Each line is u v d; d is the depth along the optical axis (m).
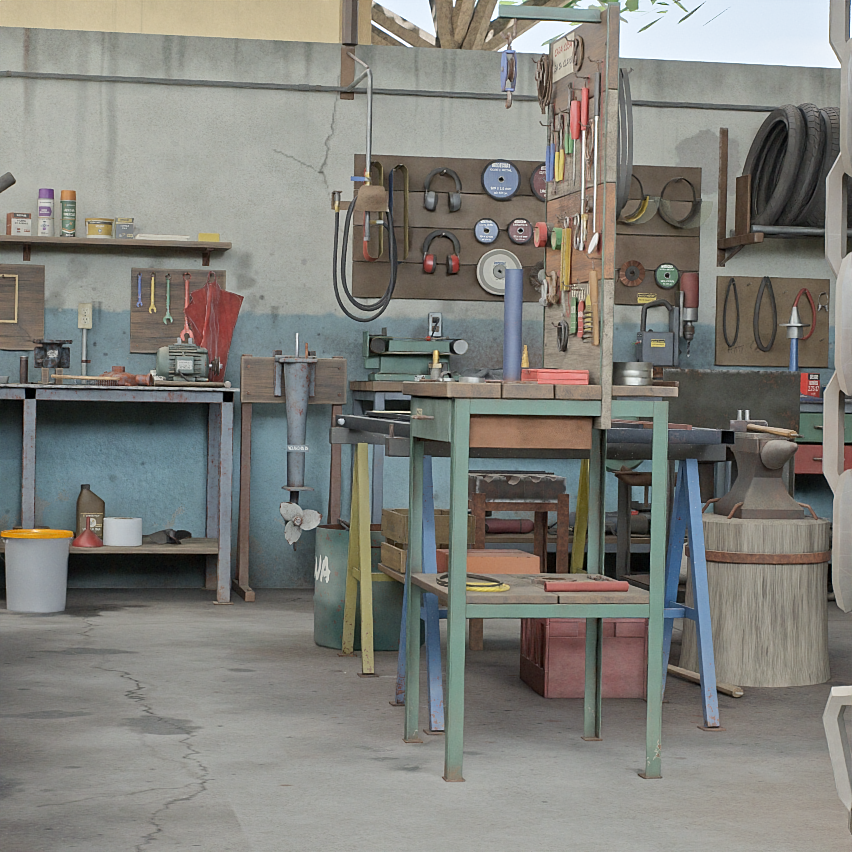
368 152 8.569
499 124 9.311
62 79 8.956
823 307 9.586
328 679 6.402
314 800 4.557
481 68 9.290
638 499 9.468
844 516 0.469
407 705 5.306
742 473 6.665
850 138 0.467
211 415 9.015
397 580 6.731
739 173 9.520
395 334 9.246
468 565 5.681
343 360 8.857
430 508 5.614
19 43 8.919
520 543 8.732
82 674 6.407
